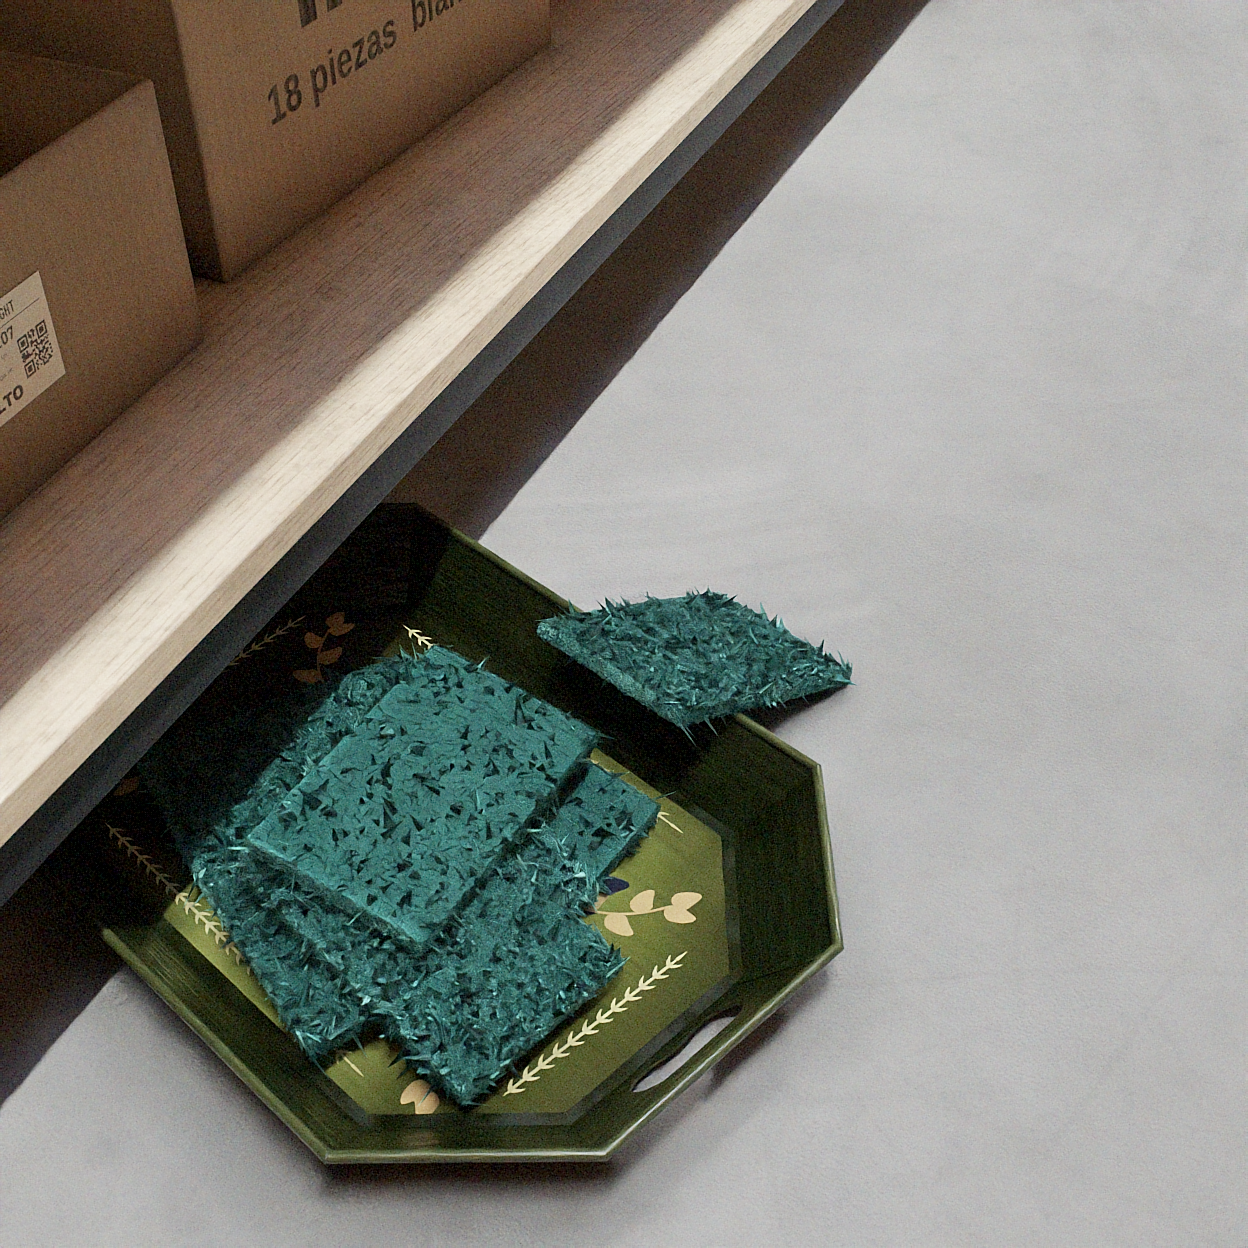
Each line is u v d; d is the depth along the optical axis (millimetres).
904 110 1443
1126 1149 707
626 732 879
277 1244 681
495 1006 732
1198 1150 707
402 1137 697
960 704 905
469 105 1041
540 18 1084
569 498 1046
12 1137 719
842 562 995
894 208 1315
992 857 825
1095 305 1204
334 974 739
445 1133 704
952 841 833
